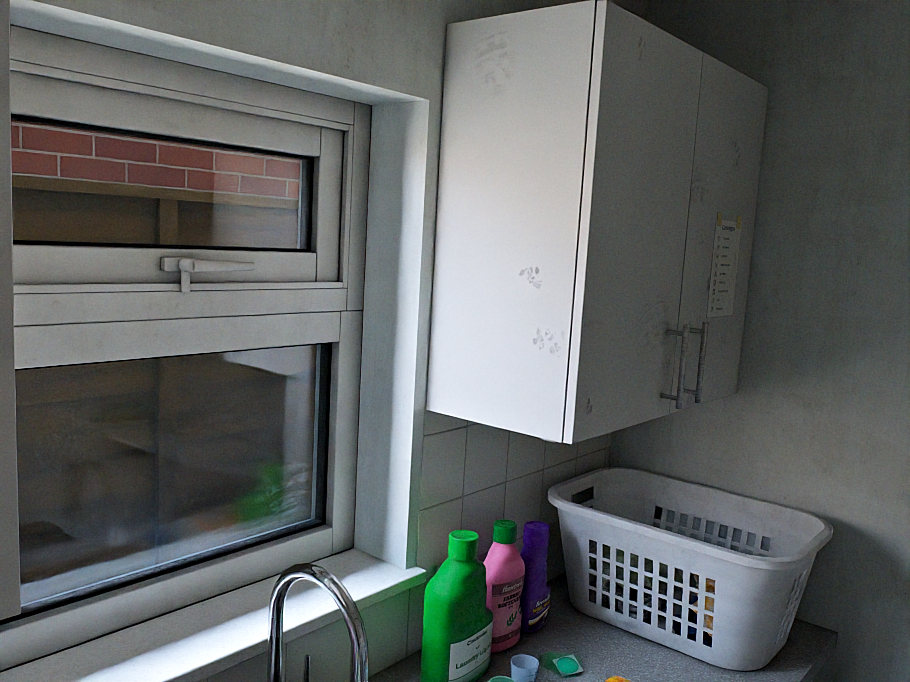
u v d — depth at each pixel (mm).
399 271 1500
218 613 1326
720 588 1564
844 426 1751
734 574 1538
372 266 1547
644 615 1762
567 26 1267
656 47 1363
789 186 1792
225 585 1401
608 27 1235
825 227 1749
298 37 1187
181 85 1212
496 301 1398
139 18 997
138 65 1156
